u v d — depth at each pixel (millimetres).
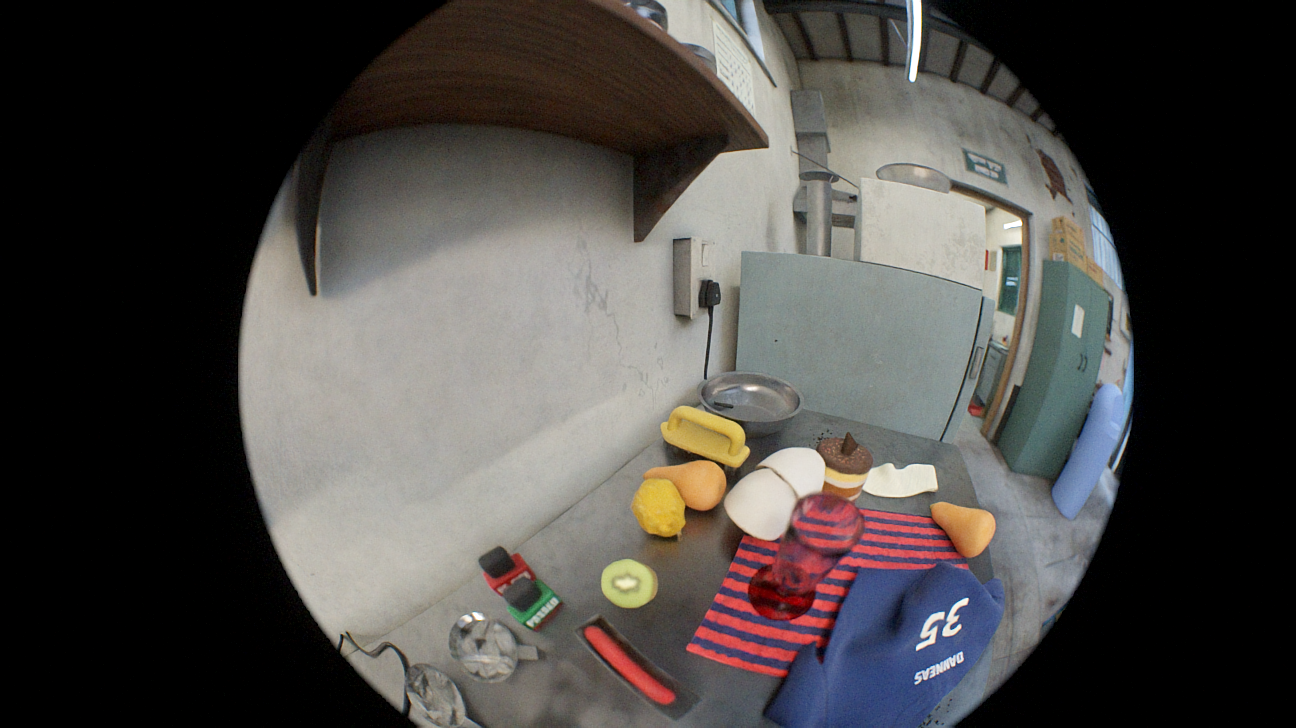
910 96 770
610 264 350
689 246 440
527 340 272
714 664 147
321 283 61
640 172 318
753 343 656
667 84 139
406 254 133
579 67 98
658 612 203
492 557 181
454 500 208
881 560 221
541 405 305
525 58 68
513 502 280
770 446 466
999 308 2054
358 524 94
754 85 575
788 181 1063
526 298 258
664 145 277
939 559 188
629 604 193
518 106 127
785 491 262
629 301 400
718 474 331
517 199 210
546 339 294
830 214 744
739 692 115
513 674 101
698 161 273
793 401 527
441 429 196
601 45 77
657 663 148
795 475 269
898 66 621
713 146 255
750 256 582
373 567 93
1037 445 775
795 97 961
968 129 603
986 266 305
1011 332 1699
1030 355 946
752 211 736
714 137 249
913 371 462
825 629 162
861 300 484
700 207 498
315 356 68
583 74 108
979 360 349
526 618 151
